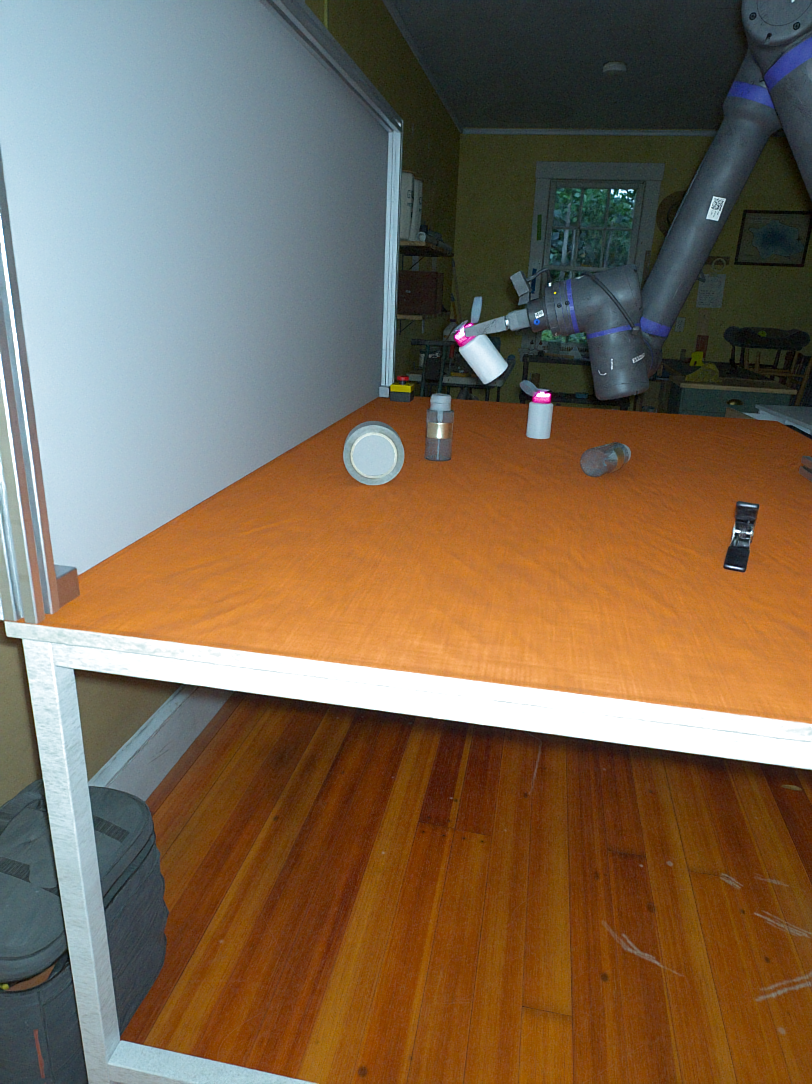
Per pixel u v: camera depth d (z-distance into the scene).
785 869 1.686
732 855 1.722
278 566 0.952
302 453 1.594
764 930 1.520
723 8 3.307
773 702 0.679
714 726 0.664
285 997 1.331
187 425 1.136
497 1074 1.216
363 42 3.047
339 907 1.529
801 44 1.073
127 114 0.900
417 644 0.760
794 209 5.689
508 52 4.043
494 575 0.954
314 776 1.933
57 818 0.863
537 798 1.887
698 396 4.108
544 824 1.795
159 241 1.002
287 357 1.551
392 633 0.781
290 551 1.007
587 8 3.377
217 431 1.245
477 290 6.319
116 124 0.880
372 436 1.333
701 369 4.146
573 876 1.638
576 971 1.408
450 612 0.839
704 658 0.757
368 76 3.171
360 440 1.334
